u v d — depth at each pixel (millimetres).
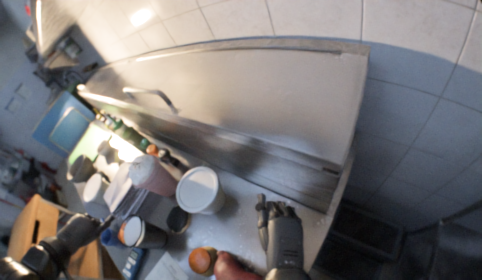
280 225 236
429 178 437
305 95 252
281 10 332
